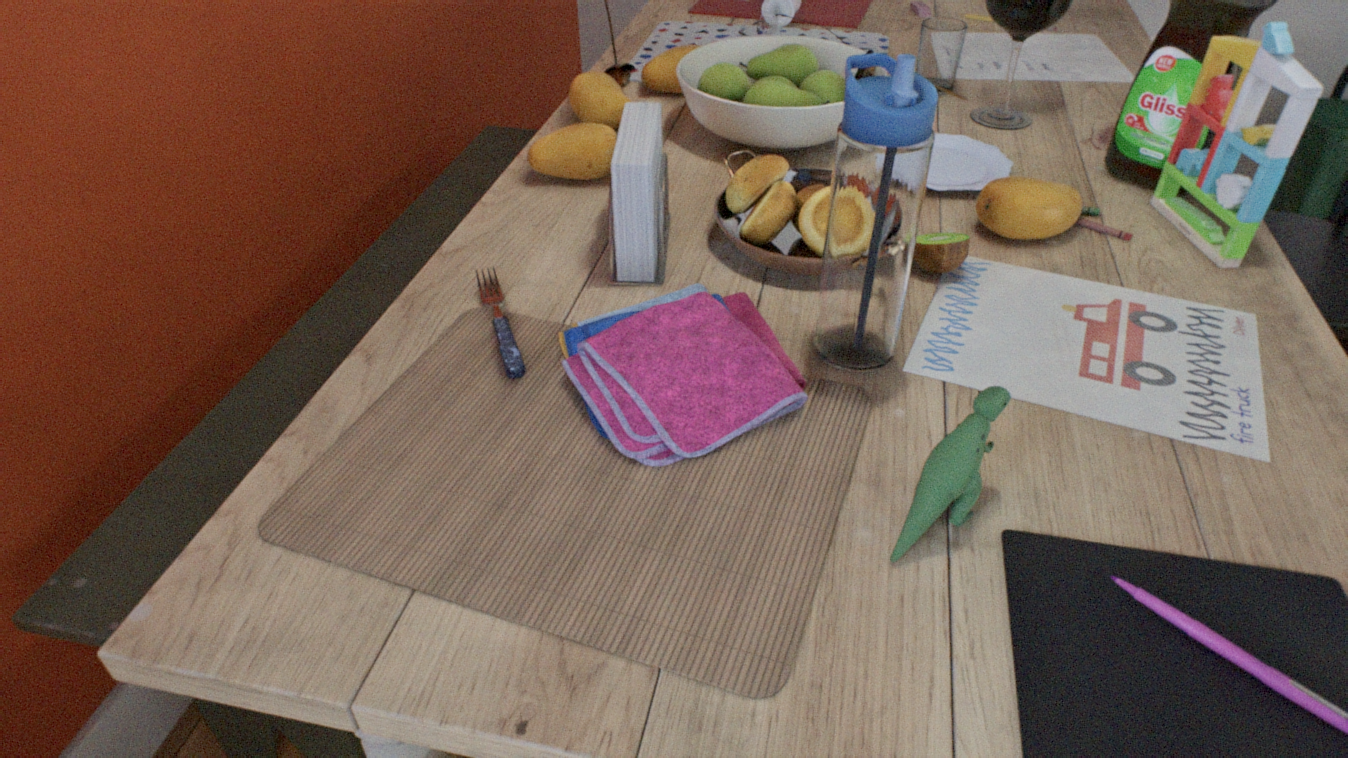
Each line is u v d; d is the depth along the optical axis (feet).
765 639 1.800
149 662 1.781
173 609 1.881
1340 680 1.716
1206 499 2.106
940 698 1.703
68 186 3.453
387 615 1.864
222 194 4.297
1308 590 1.885
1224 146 2.870
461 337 2.633
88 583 3.213
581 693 1.718
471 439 2.280
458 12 6.450
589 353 2.391
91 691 3.898
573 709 1.692
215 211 4.265
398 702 1.706
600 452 2.238
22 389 3.371
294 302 4.973
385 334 2.663
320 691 1.726
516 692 1.721
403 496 2.123
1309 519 2.054
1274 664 1.745
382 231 5.806
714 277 2.901
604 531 2.031
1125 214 3.214
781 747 1.628
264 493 2.147
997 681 1.731
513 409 2.372
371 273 4.872
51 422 3.517
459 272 2.937
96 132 3.546
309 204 4.991
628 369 2.318
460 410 2.370
